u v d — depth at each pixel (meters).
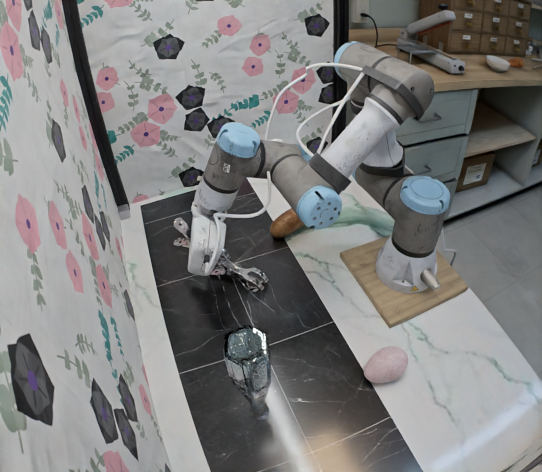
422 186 0.623
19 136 0.301
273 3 0.776
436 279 0.665
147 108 0.845
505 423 0.500
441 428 0.520
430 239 0.640
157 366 0.644
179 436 0.545
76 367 0.304
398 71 0.465
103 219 0.694
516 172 1.977
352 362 0.630
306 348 0.658
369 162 0.672
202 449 0.528
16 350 0.200
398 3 1.496
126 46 0.726
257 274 0.792
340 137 0.519
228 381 0.618
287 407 0.577
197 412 0.575
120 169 0.919
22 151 0.305
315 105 1.006
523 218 1.907
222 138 0.544
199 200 0.625
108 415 0.337
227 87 0.886
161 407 0.584
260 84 0.911
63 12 0.590
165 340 0.685
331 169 0.512
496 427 0.499
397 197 0.650
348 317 0.703
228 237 0.877
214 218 0.614
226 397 0.595
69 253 0.402
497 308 1.484
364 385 0.596
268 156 0.583
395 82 0.460
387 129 0.502
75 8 0.597
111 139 0.858
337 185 0.521
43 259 0.308
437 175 1.524
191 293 0.763
